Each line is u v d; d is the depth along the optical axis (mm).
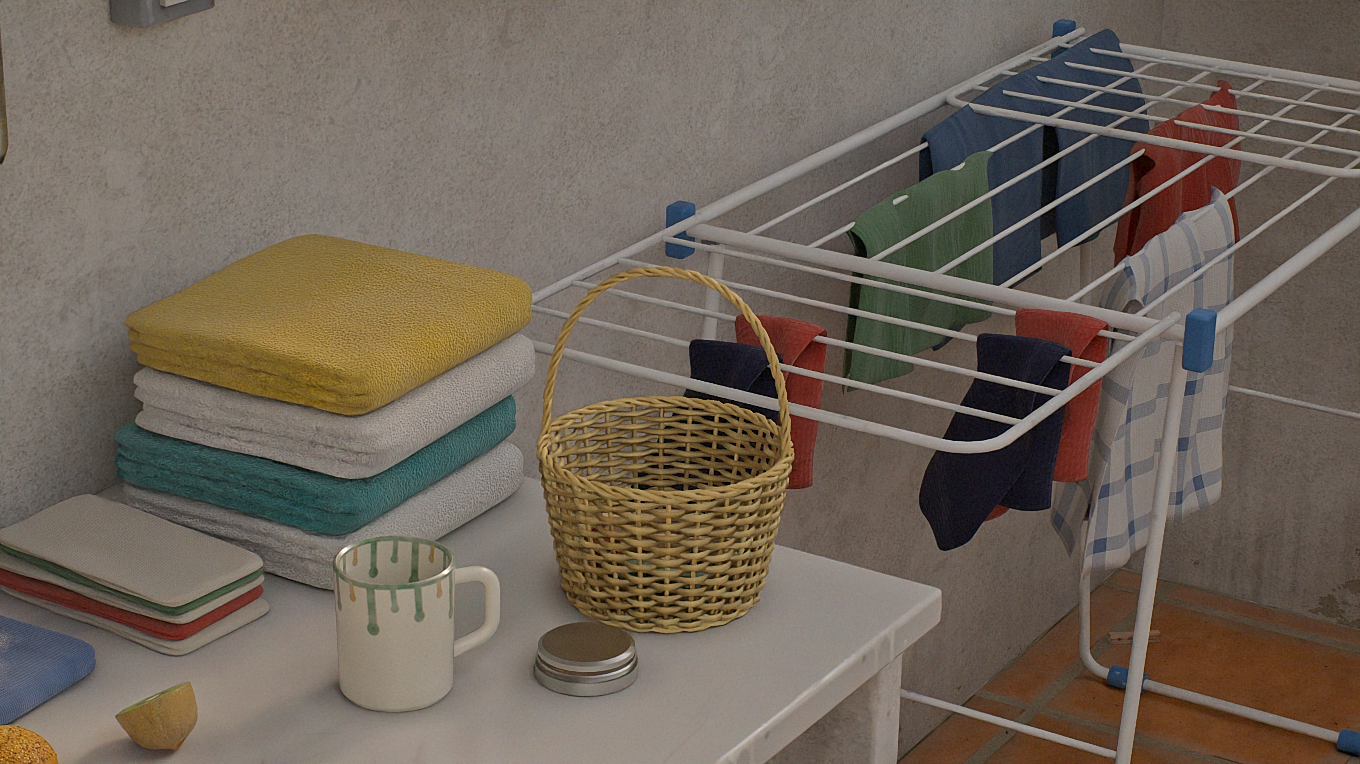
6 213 2112
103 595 2027
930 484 2594
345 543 2081
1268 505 4133
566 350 2463
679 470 2161
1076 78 3387
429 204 2571
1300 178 3955
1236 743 3791
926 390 3572
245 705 1932
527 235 2720
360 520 2075
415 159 2539
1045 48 3449
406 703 1922
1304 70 3904
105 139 2187
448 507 2168
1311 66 3897
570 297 2809
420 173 2550
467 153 2606
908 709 3731
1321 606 4137
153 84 2221
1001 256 3289
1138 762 3737
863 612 2082
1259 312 4049
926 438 2294
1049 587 4071
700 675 1985
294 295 2181
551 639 1978
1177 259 2843
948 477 2565
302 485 2072
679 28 2880
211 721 1910
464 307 2154
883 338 2923
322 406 2064
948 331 2530
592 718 1923
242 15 2295
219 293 2178
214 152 2301
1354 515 4066
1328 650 4052
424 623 1906
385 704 1921
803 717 1962
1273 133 3956
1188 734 3812
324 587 2095
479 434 2194
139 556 2045
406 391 2085
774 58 3061
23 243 2134
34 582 2066
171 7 2168
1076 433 2585
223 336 2088
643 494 1982
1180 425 2903
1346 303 3975
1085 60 3430
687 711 1935
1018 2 3567
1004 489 2528
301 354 2059
